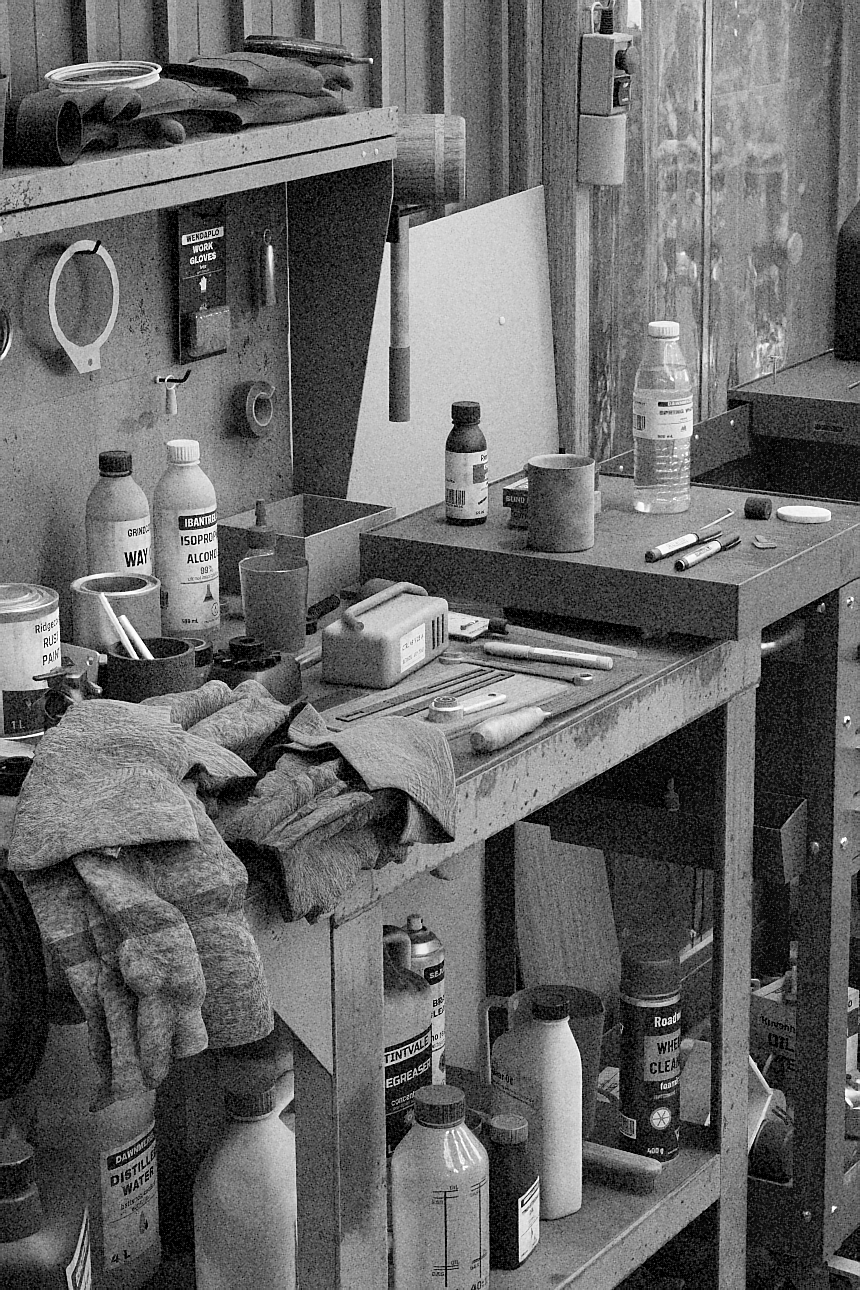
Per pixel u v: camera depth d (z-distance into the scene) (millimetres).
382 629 3080
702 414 4540
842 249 4244
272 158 3368
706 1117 3669
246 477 3506
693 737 3505
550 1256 3208
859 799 3494
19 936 2622
